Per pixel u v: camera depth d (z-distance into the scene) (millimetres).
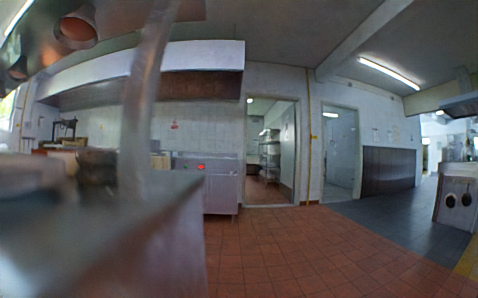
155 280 146
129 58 1725
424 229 1096
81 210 103
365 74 2788
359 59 2241
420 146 3357
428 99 2345
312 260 1197
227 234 1779
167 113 2788
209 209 2033
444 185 1090
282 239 1660
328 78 2812
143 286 116
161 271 169
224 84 2612
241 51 1854
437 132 4197
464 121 2486
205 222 2088
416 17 831
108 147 2602
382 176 3127
